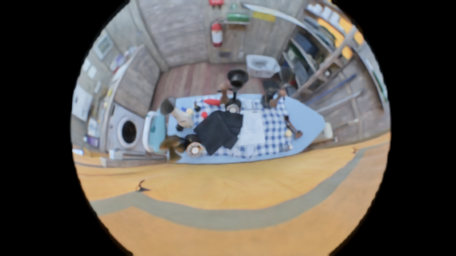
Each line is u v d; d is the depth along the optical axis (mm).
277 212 155
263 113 544
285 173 481
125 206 78
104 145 411
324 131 831
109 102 509
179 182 438
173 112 307
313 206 117
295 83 1477
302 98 1510
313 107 1235
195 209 182
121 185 183
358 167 118
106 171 202
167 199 232
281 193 270
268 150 494
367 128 271
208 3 521
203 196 308
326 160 479
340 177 156
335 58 426
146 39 748
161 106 296
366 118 283
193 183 461
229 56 1559
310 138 521
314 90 1113
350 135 548
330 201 96
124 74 657
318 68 727
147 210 113
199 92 1544
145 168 636
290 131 489
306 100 1385
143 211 102
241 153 486
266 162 1091
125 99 773
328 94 875
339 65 478
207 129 497
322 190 160
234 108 493
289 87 1537
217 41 1090
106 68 428
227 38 1173
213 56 1534
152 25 587
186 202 244
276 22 788
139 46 769
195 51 1421
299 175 385
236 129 502
